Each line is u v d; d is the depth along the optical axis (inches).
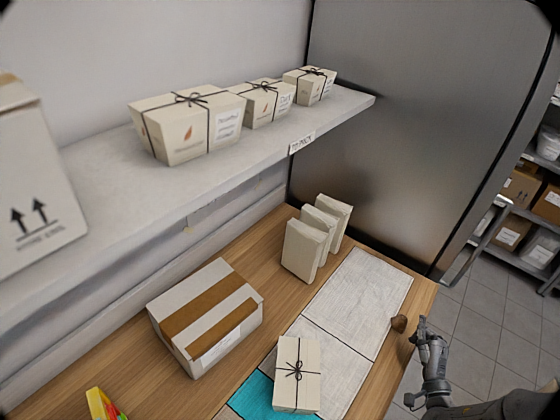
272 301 31.86
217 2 21.36
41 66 14.29
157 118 14.47
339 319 30.70
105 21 15.87
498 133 25.08
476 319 71.85
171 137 15.03
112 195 13.99
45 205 9.79
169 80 21.45
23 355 20.71
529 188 70.91
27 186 9.02
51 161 9.32
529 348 65.30
